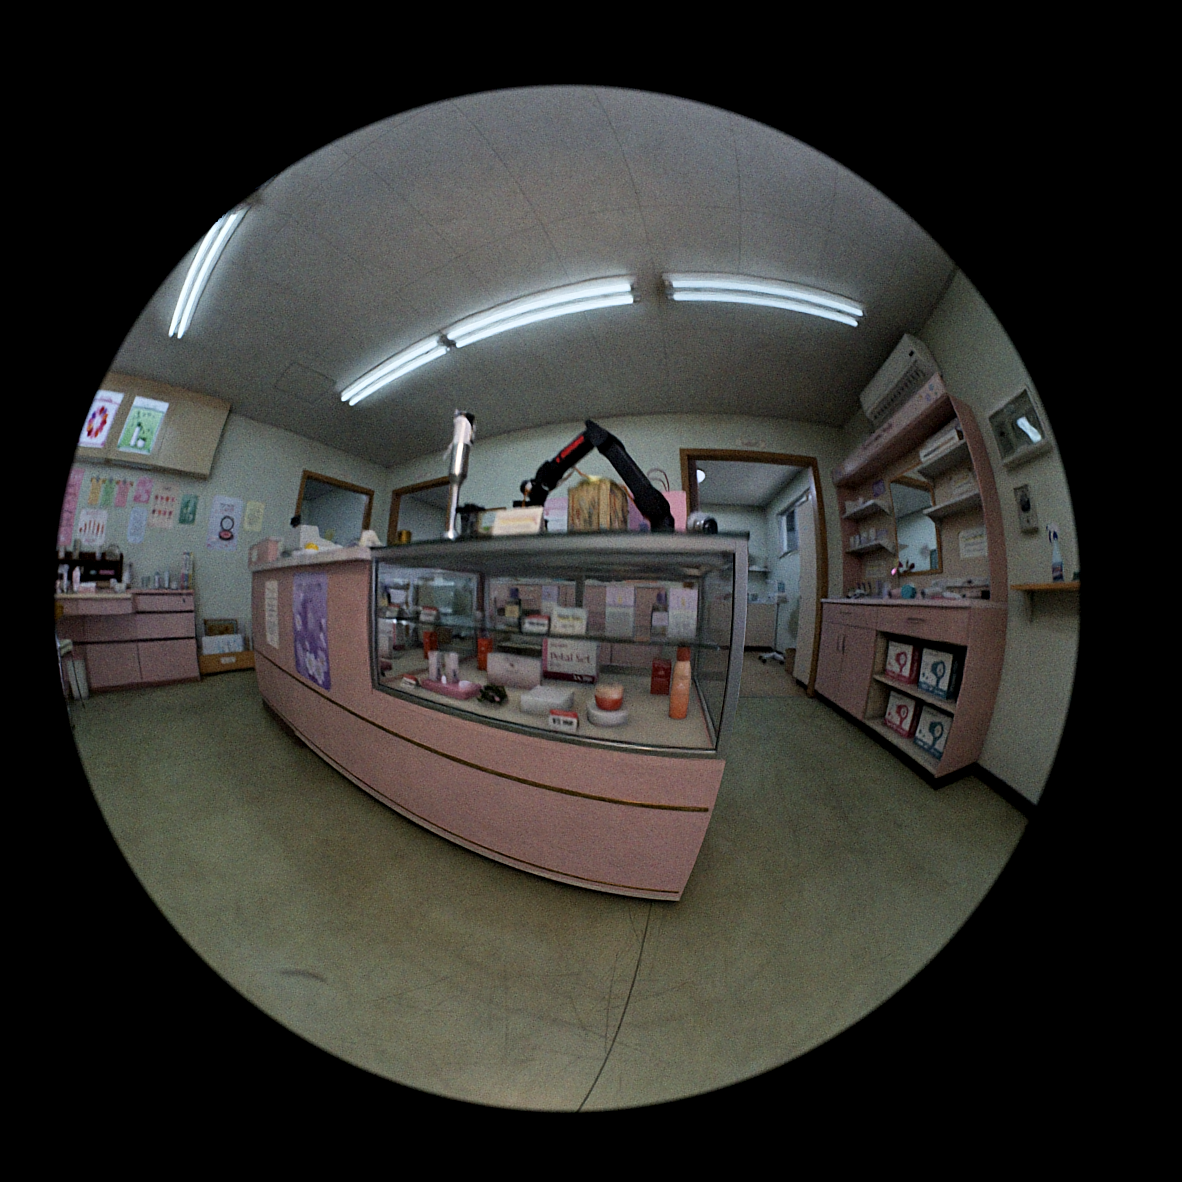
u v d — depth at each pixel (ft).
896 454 3.443
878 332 2.062
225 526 5.053
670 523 2.222
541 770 1.832
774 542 13.646
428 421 8.252
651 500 2.228
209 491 4.241
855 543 5.599
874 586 5.224
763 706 6.327
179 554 3.520
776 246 1.586
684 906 1.564
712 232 1.808
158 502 2.459
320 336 3.416
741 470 10.874
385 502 11.372
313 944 0.569
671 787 1.560
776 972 0.558
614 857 1.660
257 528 6.239
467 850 2.290
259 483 6.005
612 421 8.230
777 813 2.558
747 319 3.532
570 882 1.766
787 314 2.984
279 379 4.093
